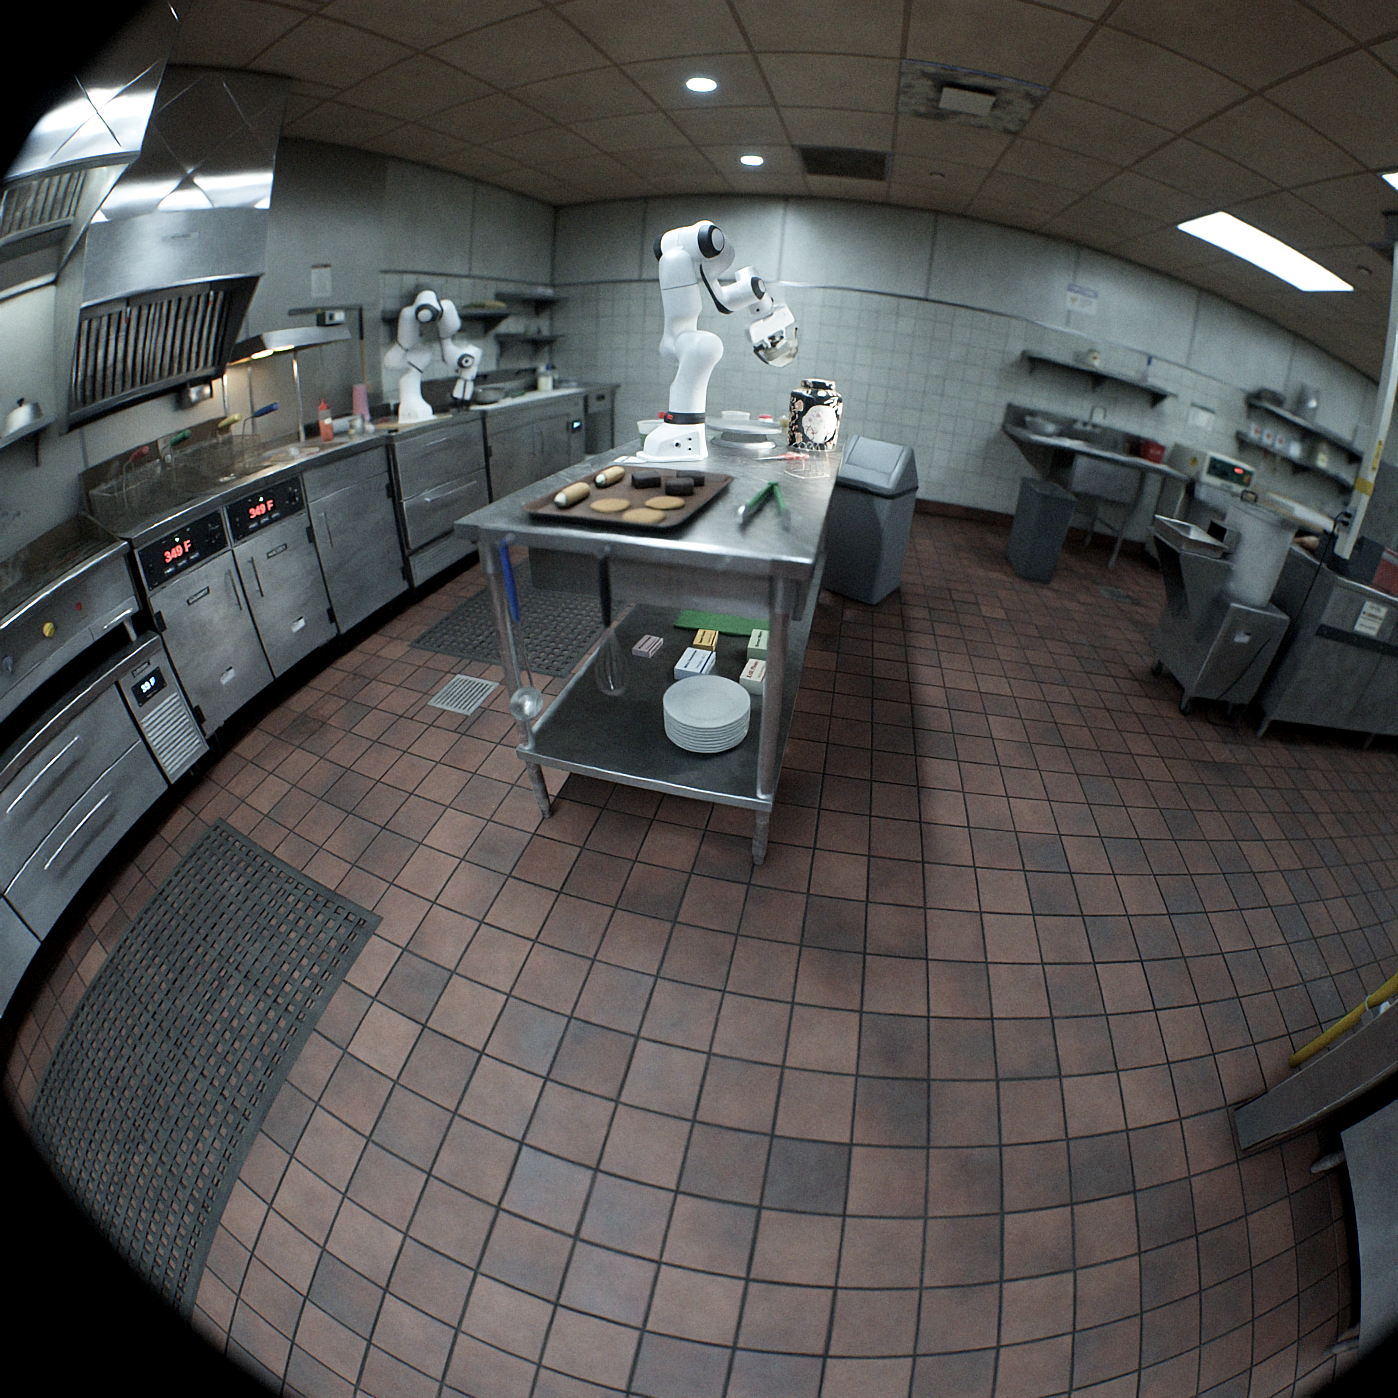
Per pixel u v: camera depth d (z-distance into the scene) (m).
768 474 1.475
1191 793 1.746
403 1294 0.291
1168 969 1.109
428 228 2.389
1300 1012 0.889
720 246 1.296
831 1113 0.840
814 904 1.312
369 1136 0.571
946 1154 0.755
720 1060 0.927
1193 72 0.808
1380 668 1.743
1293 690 1.888
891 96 1.676
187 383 1.155
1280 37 0.405
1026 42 1.019
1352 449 3.315
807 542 1.004
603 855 1.367
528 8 0.858
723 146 2.477
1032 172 2.226
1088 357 3.670
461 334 3.103
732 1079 0.892
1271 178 1.203
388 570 2.137
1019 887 1.384
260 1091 0.520
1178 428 3.936
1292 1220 0.372
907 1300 0.475
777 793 1.655
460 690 1.902
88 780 0.625
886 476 2.590
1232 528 1.925
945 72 1.375
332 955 0.893
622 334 4.206
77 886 0.494
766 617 1.152
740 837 1.486
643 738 1.399
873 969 1.154
